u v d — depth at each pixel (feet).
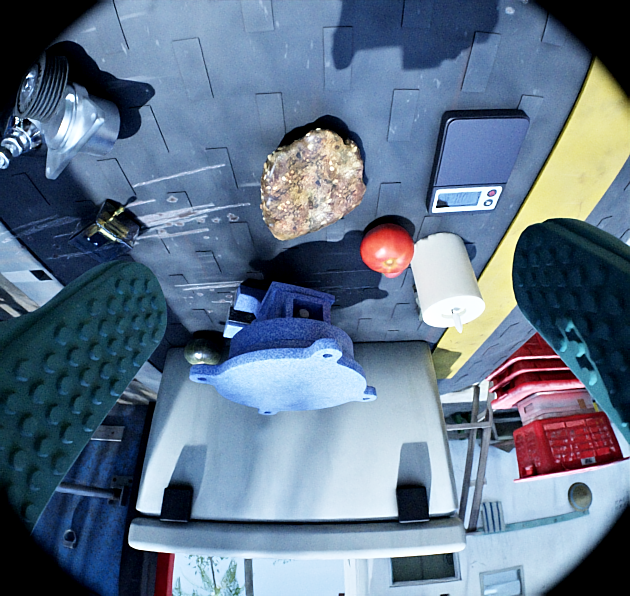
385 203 1.221
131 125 0.936
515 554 11.573
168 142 0.995
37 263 1.471
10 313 1.874
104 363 0.178
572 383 5.866
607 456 5.144
